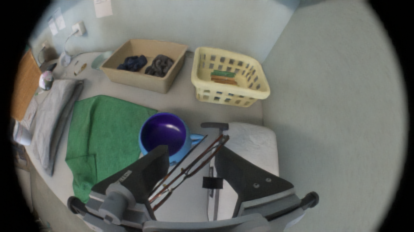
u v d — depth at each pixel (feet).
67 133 0.629
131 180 0.207
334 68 0.376
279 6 0.661
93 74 0.959
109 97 0.890
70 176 0.499
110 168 0.663
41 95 0.563
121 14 0.800
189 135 0.727
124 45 0.952
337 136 0.356
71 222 1.280
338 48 0.316
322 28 0.393
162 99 1.003
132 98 0.946
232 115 1.074
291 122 0.738
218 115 1.045
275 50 1.046
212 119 1.017
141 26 1.015
